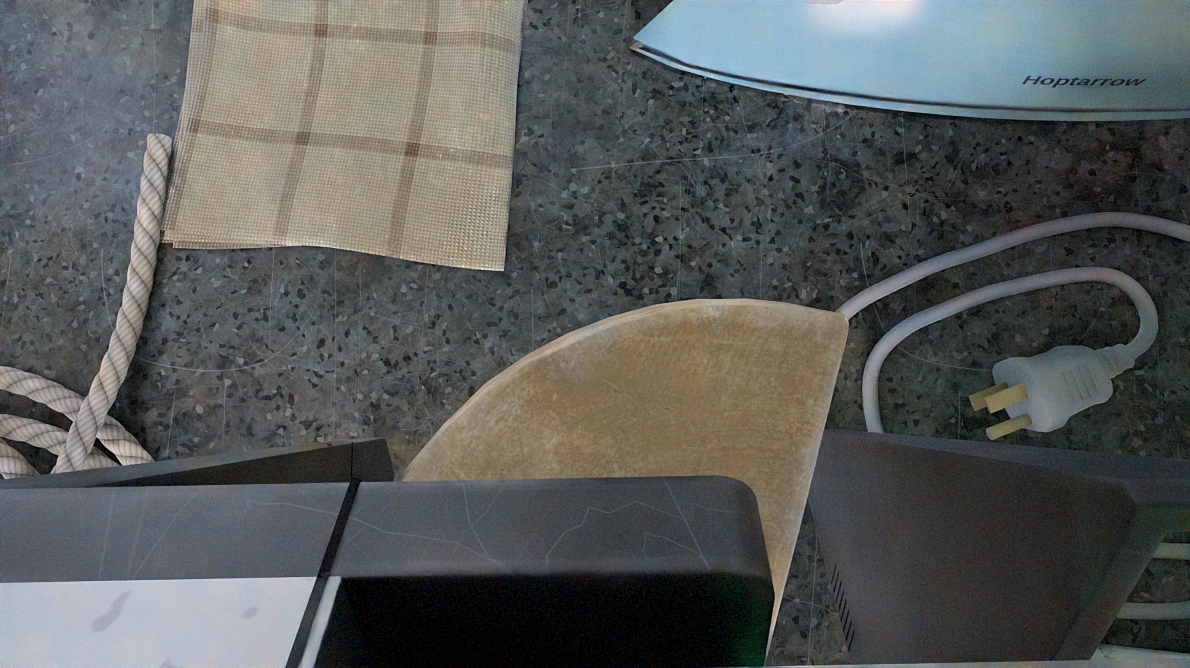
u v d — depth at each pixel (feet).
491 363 1.124
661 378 0.440
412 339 1.134
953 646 0.282
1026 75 1.018
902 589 0.332
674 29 1.072
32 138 1.200
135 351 1.152
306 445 0.427
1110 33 0.947
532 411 0.441
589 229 1.141
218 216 1.152
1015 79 1.028
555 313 1.128
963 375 1.090
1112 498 0.189
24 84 1.211
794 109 1.147
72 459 1.070
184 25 1.210
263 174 1.158
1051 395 0.976
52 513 0.164
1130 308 1.090
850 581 0.407
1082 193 1.112
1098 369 0.981
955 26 0.963
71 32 1.218
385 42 1.176
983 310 1.099
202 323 1.152
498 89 1.143
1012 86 1.044
